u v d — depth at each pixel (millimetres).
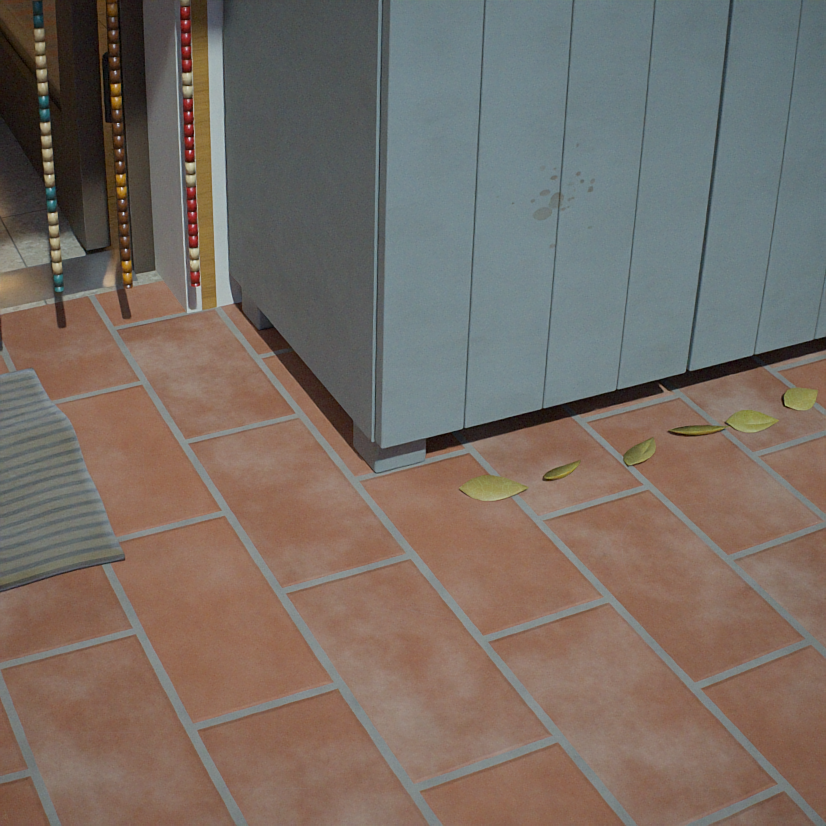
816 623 1331
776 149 1518
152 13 1694
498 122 1341
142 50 1754
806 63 1478
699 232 1526
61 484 1477
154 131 1787
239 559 1398
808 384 1712
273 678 1255
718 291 1582
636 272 1512
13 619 1307
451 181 1350
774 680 1263
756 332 1644
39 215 2068
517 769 1168
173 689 1238
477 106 1322
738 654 1294
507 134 1352
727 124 1469
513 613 1340
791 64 1469
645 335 1563
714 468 1553
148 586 1357
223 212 1773
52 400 1635
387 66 1263
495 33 1291
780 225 1577
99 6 3008
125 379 1679
